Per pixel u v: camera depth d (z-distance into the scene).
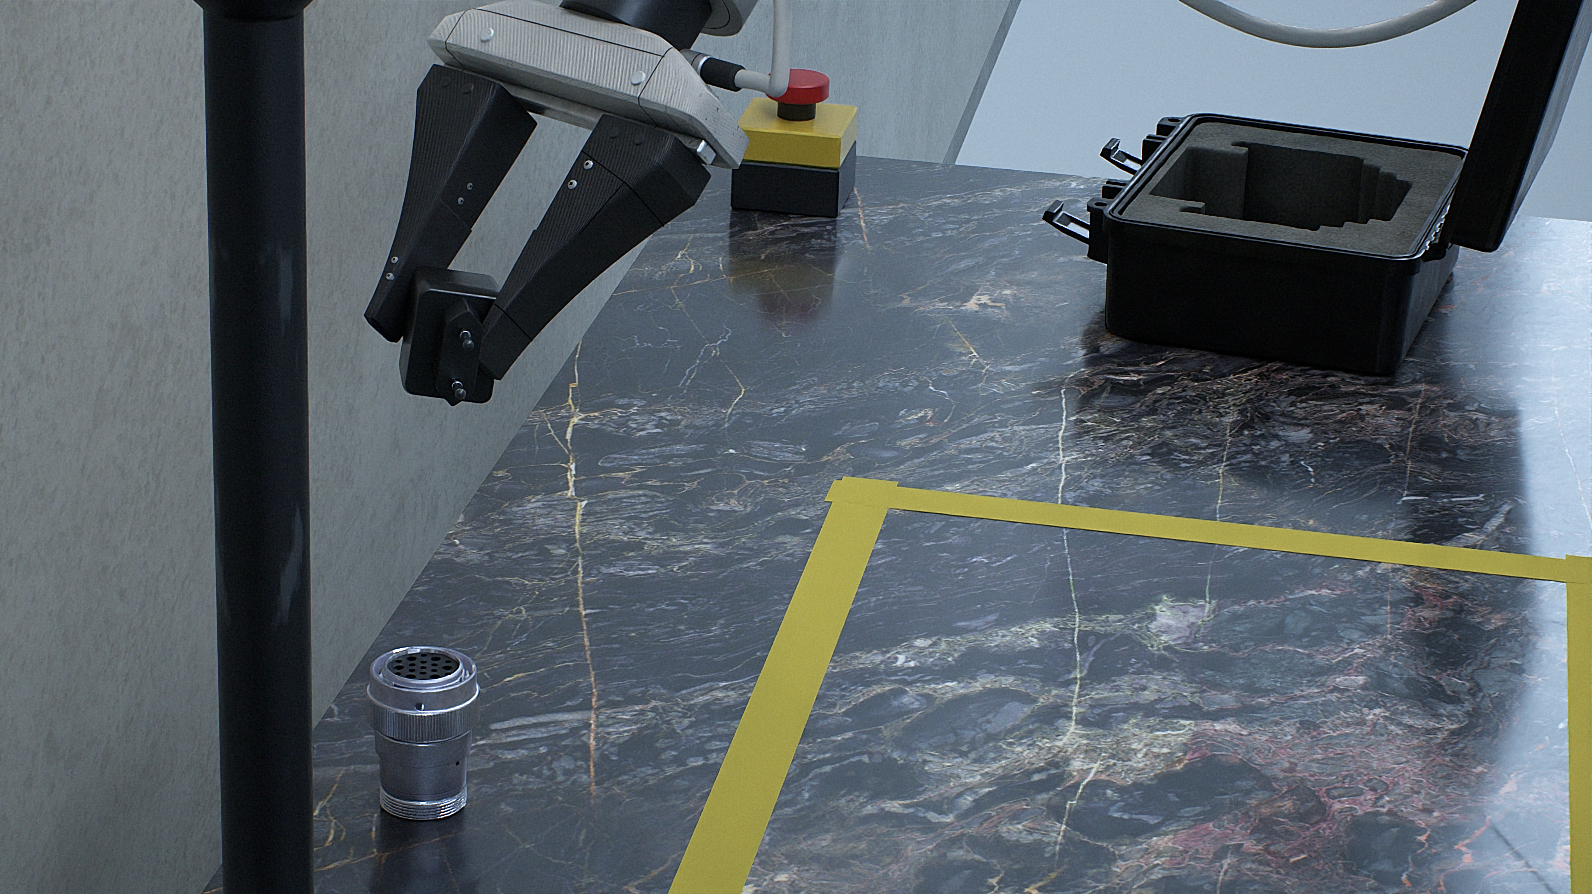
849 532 1.845
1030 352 2.094
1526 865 1.546
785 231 2.276
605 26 1.360
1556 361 2.113
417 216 1.369
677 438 1.953
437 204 1.369
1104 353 2.097
